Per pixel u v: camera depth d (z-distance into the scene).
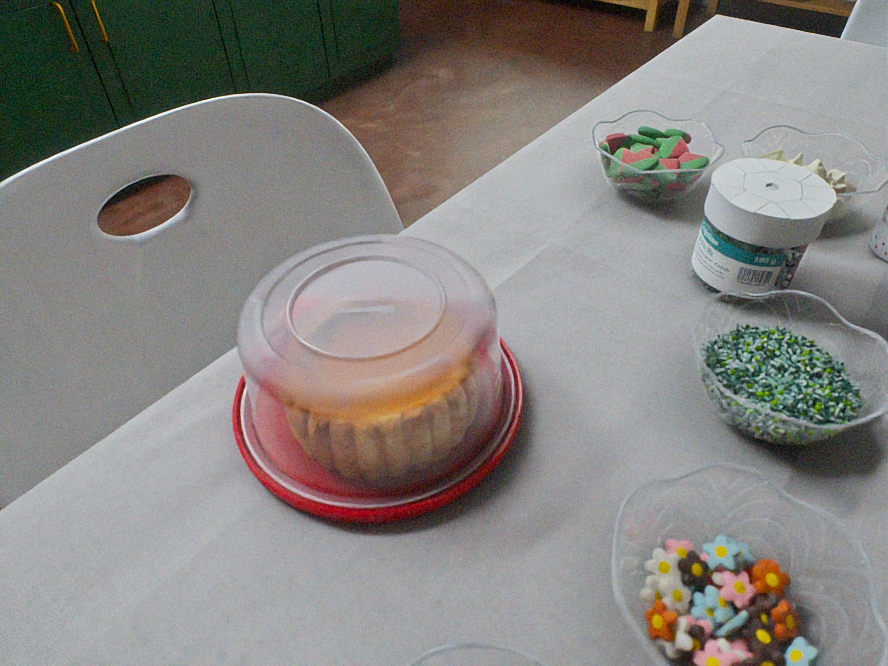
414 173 2.146
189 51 2.019
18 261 0.499
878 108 0.768
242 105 0.603
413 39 3.101
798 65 0.871
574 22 3.229
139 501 0.392
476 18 3.310
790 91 0.809
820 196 0.462
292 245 0.671
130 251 0.566
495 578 0.351
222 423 0.436
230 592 0.349
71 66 1.765
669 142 0.610
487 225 0.602
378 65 2.774
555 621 0.333
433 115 2.470
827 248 0.564
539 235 0.588
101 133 1.910
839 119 0.748
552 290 0.530
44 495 0.397
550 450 0.413
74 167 0.523
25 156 1.770
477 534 0.371
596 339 0.486
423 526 0.375
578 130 0.741
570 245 0.576
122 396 0.569
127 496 0.395
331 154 0.667
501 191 0.646
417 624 0.334
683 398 0.442
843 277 0.534
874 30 1.212
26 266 0.504
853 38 1.223
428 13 3.390
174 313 0.604
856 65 0.868
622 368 0.464
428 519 0.378
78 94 1.811
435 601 0.342
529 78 2.713
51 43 1.701
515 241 0.582
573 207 0.622
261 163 0.632
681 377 0.456
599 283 0.535
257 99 0.605
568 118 0.765
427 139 2.324
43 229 0.511
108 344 0.560
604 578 0.349
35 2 1.634
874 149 0.694
